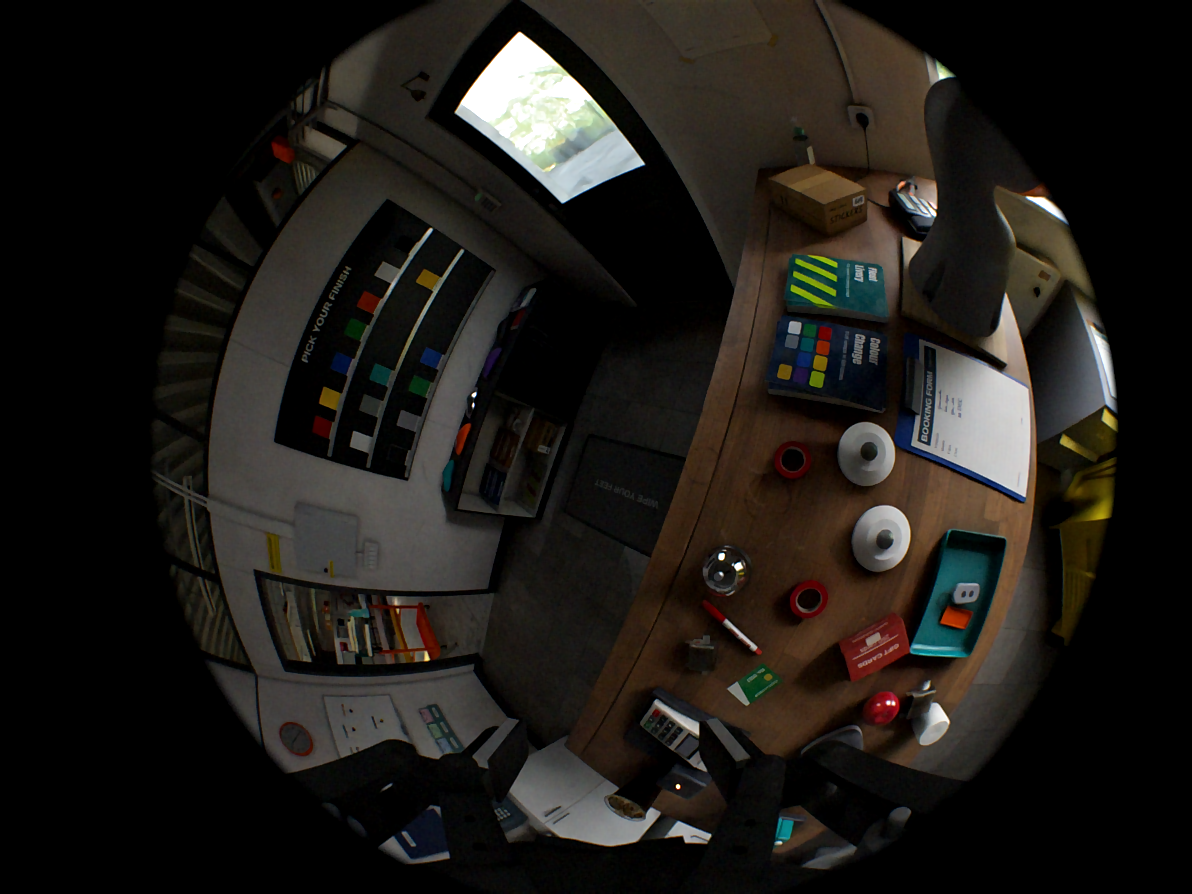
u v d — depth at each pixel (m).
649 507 1.515
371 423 1.122
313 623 4.077
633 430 1.729
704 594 0.405
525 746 0.055
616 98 0.464
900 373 0.309
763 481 0.410
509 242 1.520
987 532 0.153
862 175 0.371
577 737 0.408
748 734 0.254
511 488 2.063
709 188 0.818
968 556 0.167
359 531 1.102
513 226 1.355
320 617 4.482
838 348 0.364
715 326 1.606
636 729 0.351
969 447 0.206
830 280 0.390
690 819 0.176
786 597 0.333
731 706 0.301
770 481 0.404
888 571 0.254
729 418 0.473
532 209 1.181
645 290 1.809
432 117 0.420
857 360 0.341
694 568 0.429
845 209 0.349
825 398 0.368
